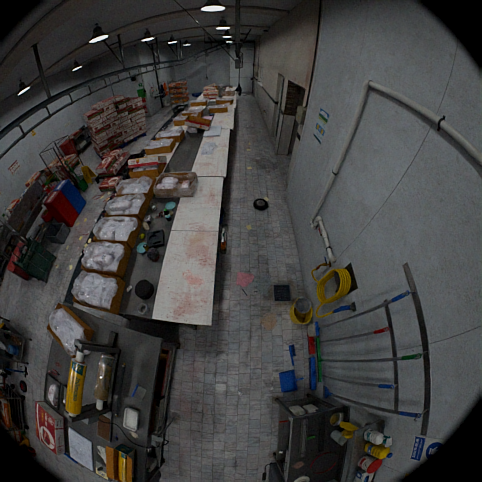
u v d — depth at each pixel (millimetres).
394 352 678
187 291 1694
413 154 642
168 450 1098
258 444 1215
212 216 2261
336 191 1678
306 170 2489
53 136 4260
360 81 924
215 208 2342
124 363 1214
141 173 2708
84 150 5925
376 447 298
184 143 3508
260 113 7187
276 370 1862
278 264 2788
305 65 2037
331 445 688
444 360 292
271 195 3727
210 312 1575
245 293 2508
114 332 1361
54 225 3037
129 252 1902
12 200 2935
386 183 938
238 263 2808
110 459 454
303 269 2607
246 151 4845
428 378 334
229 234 3135
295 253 2901
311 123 2116
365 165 1156
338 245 1649
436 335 411
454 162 358
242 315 2331
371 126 981
